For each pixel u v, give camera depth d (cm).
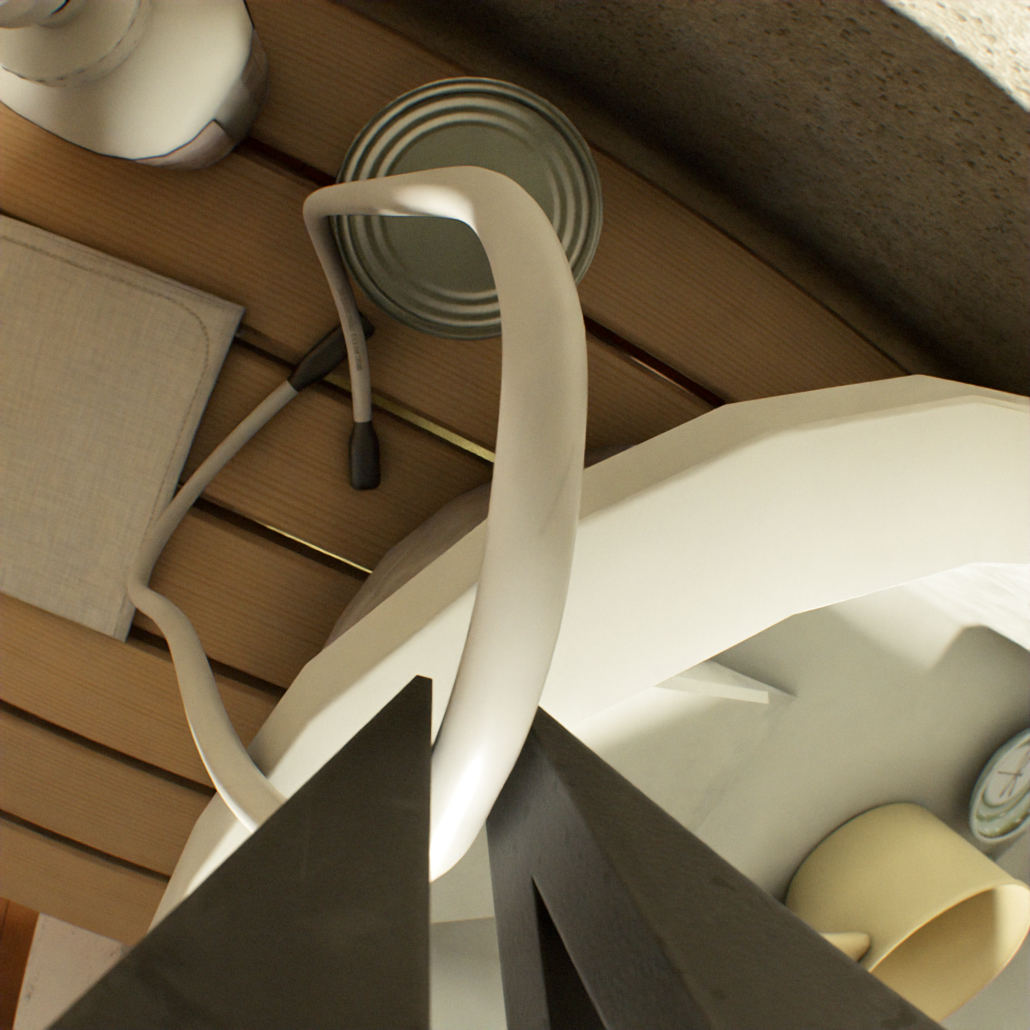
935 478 13.0
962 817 50.3
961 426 12.7
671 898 5.3
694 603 12.7
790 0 16.6
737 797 43.9
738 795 43.9
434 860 7.6
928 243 27.1
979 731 47.3
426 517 36.1
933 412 12.5
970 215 22.3
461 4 29.3
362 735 6.3
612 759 34.1
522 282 7.3
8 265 27.7
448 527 30.0
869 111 20.0
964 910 46.4
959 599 38.2
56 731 36.2
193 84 18.9
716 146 31.4
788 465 12.2
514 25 29.1
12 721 35.1
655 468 12.4
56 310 28.9
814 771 44.6
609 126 37.2
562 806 6.5
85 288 28.8
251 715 37.6
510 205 8.1
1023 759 48.6
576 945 5.8
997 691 46.4
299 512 34.8
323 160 30.0
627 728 33.4
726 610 12.9
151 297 29.5
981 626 43.2
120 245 29.3
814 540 12.8
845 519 12.8
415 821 5.4
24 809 36.7
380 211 14.0
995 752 48.5
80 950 53.8
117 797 37.6
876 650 42.5
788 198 32.6
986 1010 51.7
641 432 36.9
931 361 44.4
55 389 30.0
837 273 39.6
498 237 7.9
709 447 12.3
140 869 40.0
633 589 12.4
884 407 12.5
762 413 12.8
